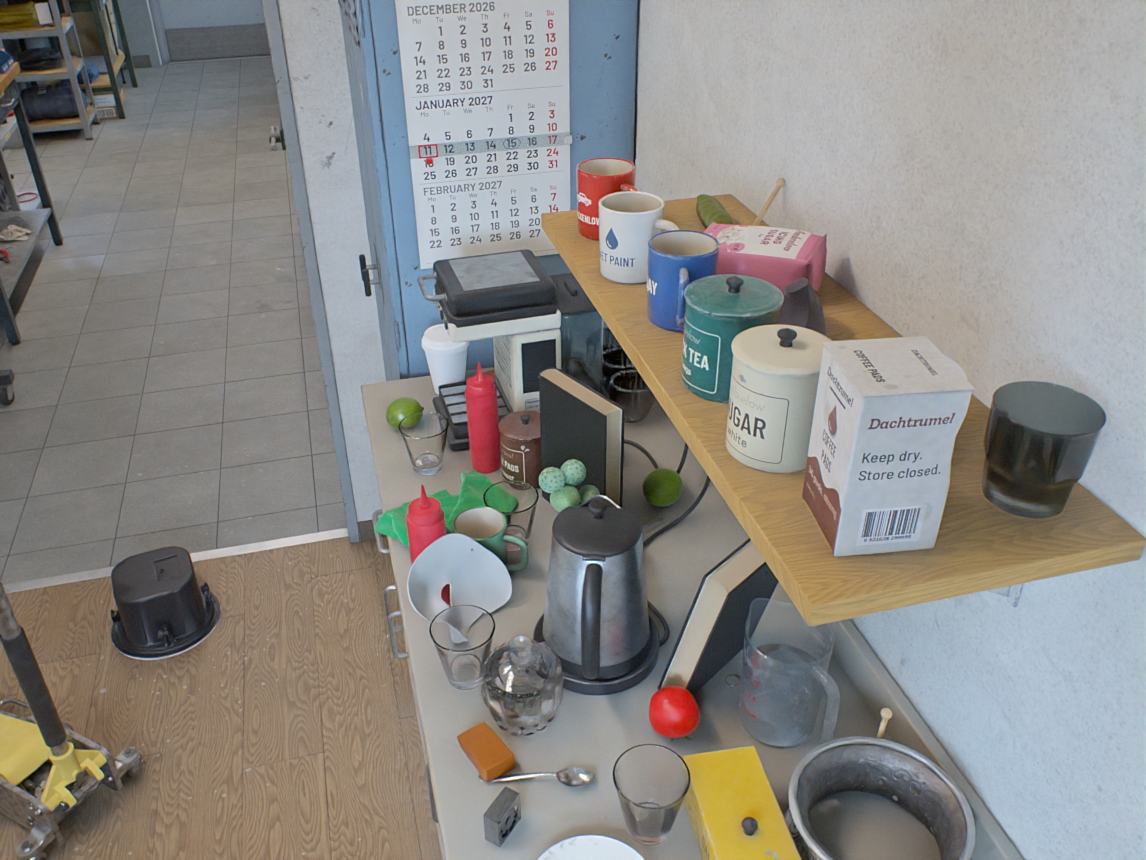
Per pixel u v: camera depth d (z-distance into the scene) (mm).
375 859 2107
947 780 1077
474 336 1671
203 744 2369
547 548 1554
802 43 1234
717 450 919
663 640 1370
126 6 8097
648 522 1605
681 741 1235
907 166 1056
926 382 721
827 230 1242
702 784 1096
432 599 1366
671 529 1589
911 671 1202
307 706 2462
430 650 1373
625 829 1132
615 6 1763
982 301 967
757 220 1318
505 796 1118
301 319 4282
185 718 2437
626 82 1839
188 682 2535
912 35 1013
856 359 751
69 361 3994
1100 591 869
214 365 3946
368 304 2615
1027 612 971
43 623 2726
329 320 2611
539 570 1510
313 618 2725
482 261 1746
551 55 1776
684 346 996
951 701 1126
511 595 1464
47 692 1977
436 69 1739
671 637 1387
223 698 2489
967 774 1116
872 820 1137
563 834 1128
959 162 970
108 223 5290
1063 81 822
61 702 2487
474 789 1181
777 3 1281
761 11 1327
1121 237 787
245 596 2804
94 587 2846
